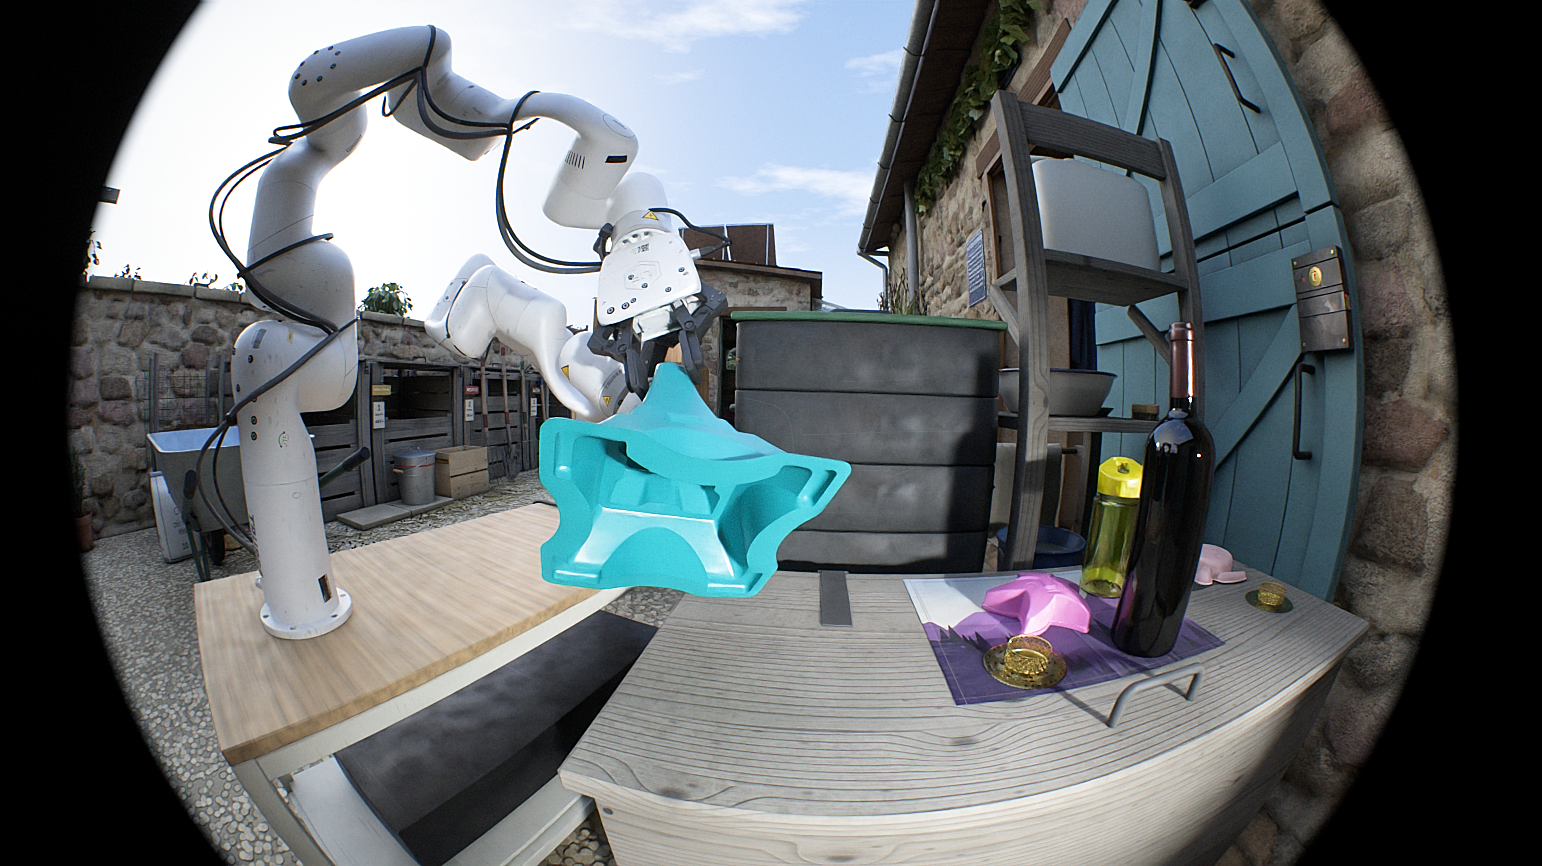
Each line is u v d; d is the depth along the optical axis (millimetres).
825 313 636
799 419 653
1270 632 201
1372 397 202
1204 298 591
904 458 636
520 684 565
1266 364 422
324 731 159
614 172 417
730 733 246
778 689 300
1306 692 129
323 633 253
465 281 599
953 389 623
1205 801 150
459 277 597
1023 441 623
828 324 641
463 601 406
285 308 248
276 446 237
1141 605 267
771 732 249
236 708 104
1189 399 258
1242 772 142
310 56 164
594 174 407
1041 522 1030
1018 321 695
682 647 356
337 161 294
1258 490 444
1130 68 634
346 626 283
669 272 393
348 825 214
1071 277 656
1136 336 883
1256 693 144
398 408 2824
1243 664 184
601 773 194
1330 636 130
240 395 206
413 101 292
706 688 297
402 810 243
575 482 225
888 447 639
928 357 625
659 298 379
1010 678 281
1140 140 549
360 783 246
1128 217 578
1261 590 270
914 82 2260
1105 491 401
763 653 353
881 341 633
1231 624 248
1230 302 509
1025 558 618
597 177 411
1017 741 210
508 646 372
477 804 329
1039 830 175
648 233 434
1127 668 252
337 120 241
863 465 645
